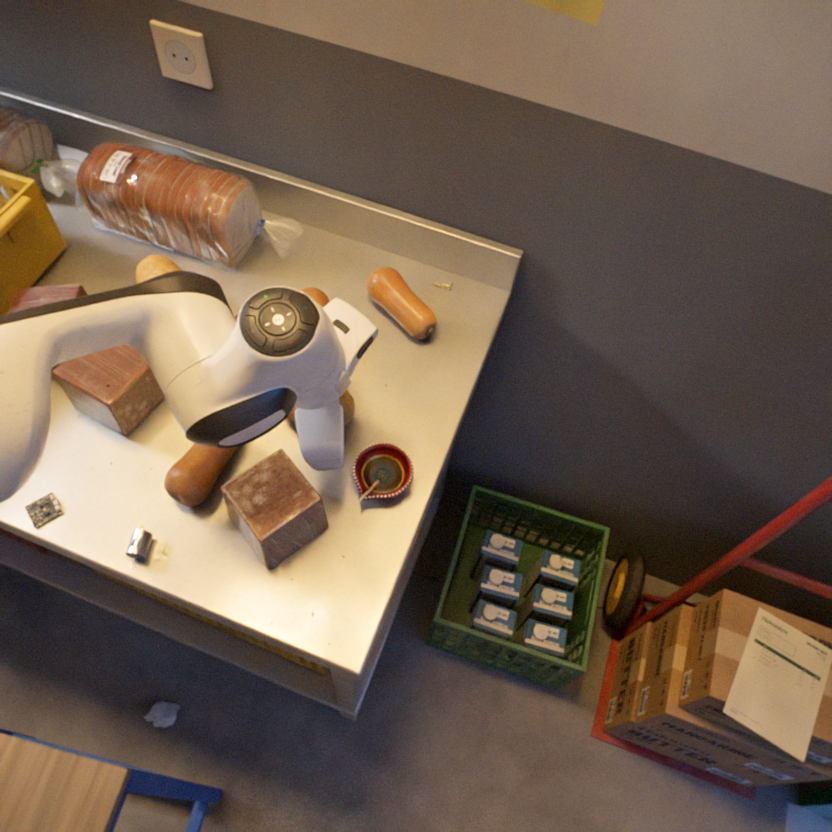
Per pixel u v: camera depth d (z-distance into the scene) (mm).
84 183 1011
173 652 1588
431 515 1639
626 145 836
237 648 1444
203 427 619
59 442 890
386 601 814
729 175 817
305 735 1517
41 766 841
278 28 879
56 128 1163
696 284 968
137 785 894
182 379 620
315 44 879
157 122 1097
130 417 884
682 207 877
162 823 1406
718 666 1159
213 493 870
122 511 847
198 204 978
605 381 1215
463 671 1616
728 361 1066
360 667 772
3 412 461
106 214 1043
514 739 1545
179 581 807
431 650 1636
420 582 1723
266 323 594
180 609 1451
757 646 1181
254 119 1019
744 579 1611
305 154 1040
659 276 982
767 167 791
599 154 860
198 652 1593
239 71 957
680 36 711
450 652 1620
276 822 1424
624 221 928
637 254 965
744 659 1167
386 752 1512
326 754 1500
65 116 1130
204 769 1466
